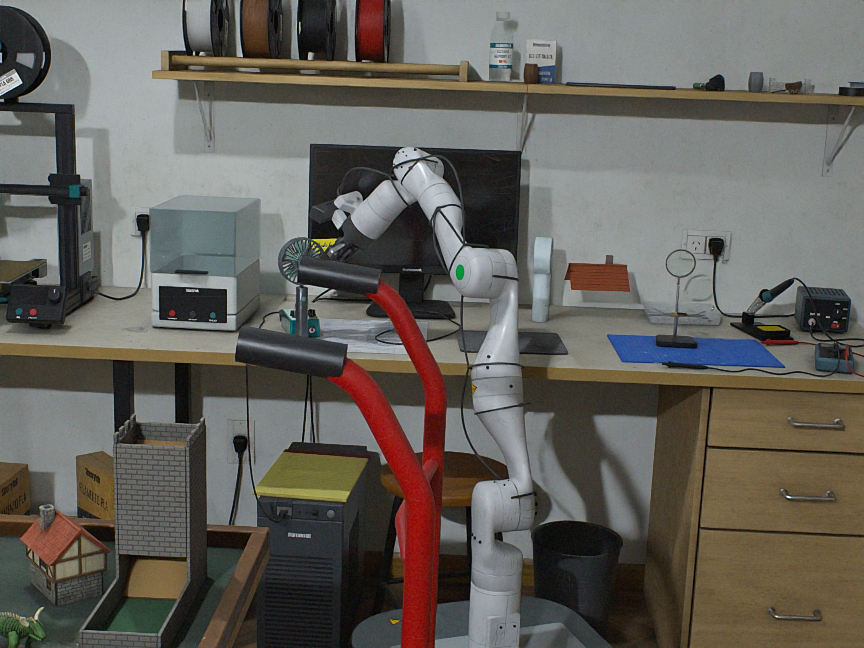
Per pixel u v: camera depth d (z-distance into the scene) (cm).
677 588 271.1
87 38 298.4
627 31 293.2
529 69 281.2
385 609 307.4
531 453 317.4
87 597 139.2
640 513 319.8
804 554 257.3
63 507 325.6
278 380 315.6
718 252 300.8
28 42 263.0
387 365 249.2
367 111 299.7
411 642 106.0
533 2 292.5
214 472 321.8
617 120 297.9
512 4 292.8
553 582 284.1
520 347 261.7
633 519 320.3
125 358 251.0
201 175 304.7
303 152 302.5
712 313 305.5
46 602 138.1
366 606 308.7
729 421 251.6
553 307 305.6
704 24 292.1
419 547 104.0
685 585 261.8
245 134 302.1
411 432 317.4
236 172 304.2
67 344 251.8
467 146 300.6
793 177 299.3
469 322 285.5
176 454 134.3
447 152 287.8
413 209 289.4
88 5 296.6
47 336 257.8
